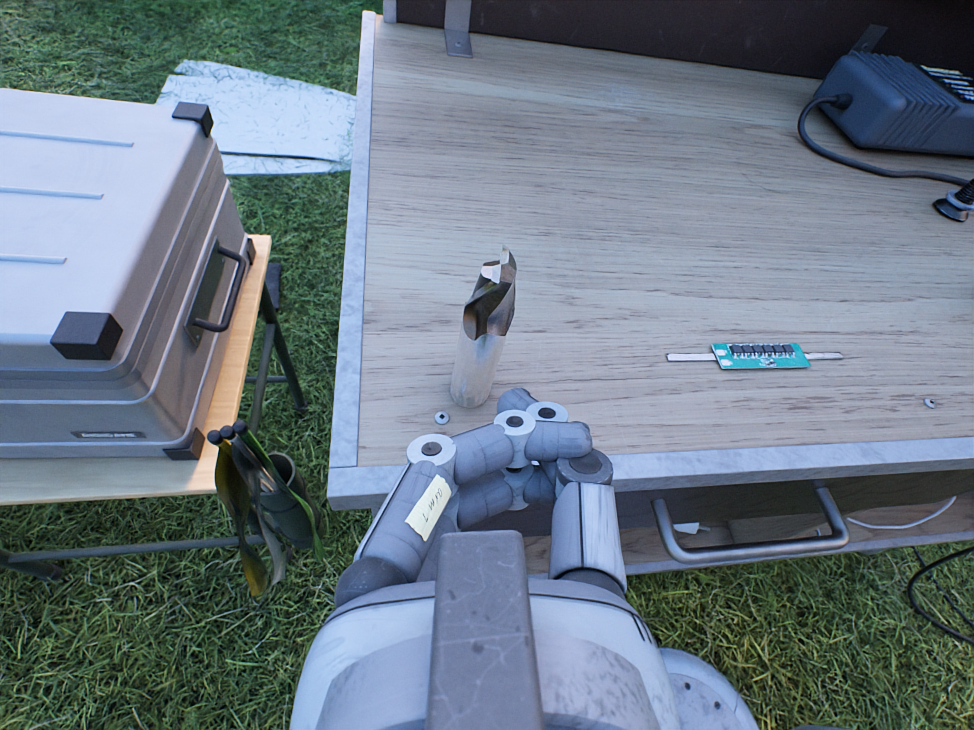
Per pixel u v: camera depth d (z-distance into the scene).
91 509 0.840
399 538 0.111
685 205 0.366
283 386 1.031
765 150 0.438
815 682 0.874
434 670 0.061
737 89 0.505
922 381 0.299
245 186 1.353
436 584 0.072
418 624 0.085
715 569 0.962
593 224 0.334
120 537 0.808
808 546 0.310
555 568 0.117
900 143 0.460
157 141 0.440
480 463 0.140
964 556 1.070
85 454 0.453
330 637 0.090
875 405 0.281
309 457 0.956
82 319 0.322
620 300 0.296
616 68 0.485
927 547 1.070
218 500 0.854
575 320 0.280
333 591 0.829
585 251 0.316
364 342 0.247
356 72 1.824
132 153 0.426
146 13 1.815
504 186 0.342
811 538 0.315
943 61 0.558
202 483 0.467
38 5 1.712
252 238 0.658
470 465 0.139
